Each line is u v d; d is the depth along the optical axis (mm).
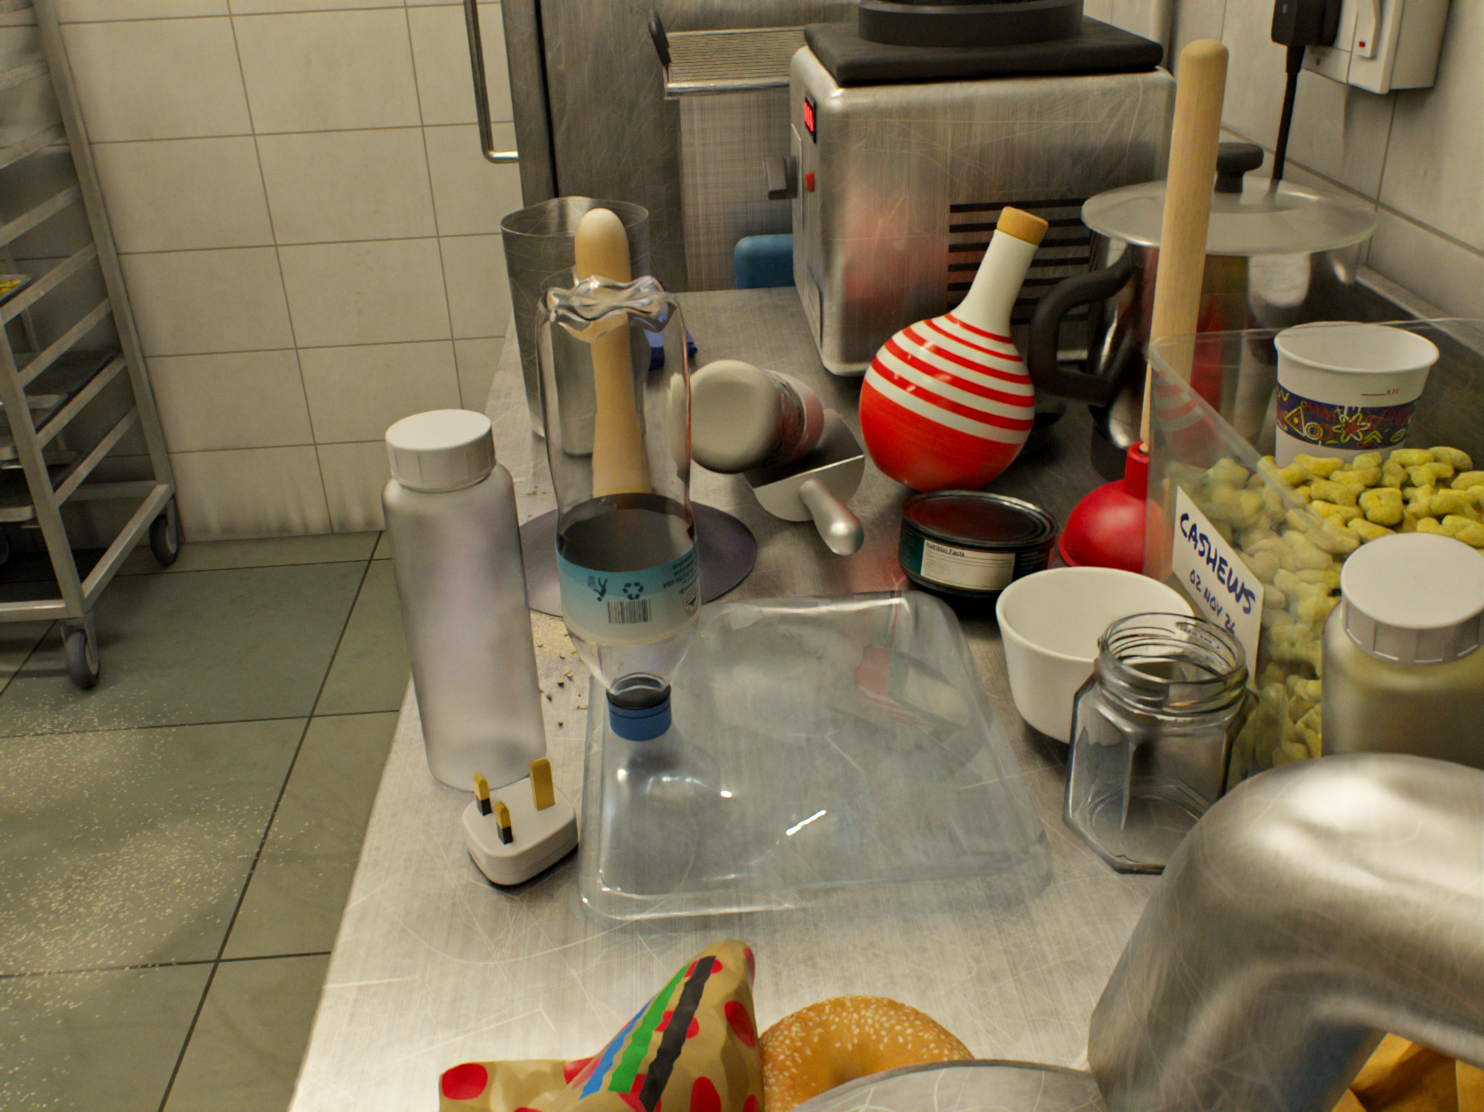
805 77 1021
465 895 549
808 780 607
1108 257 805
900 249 967
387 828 589
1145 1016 231
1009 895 536
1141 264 782
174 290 2568
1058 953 508
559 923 532
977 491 866
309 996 1674
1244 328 771
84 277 2547
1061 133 936
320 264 2563
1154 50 927
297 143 2460
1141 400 818
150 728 2209
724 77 1372
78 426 2680
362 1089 464
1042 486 868
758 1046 426
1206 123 661
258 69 2399
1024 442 828
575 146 1871
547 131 1868
